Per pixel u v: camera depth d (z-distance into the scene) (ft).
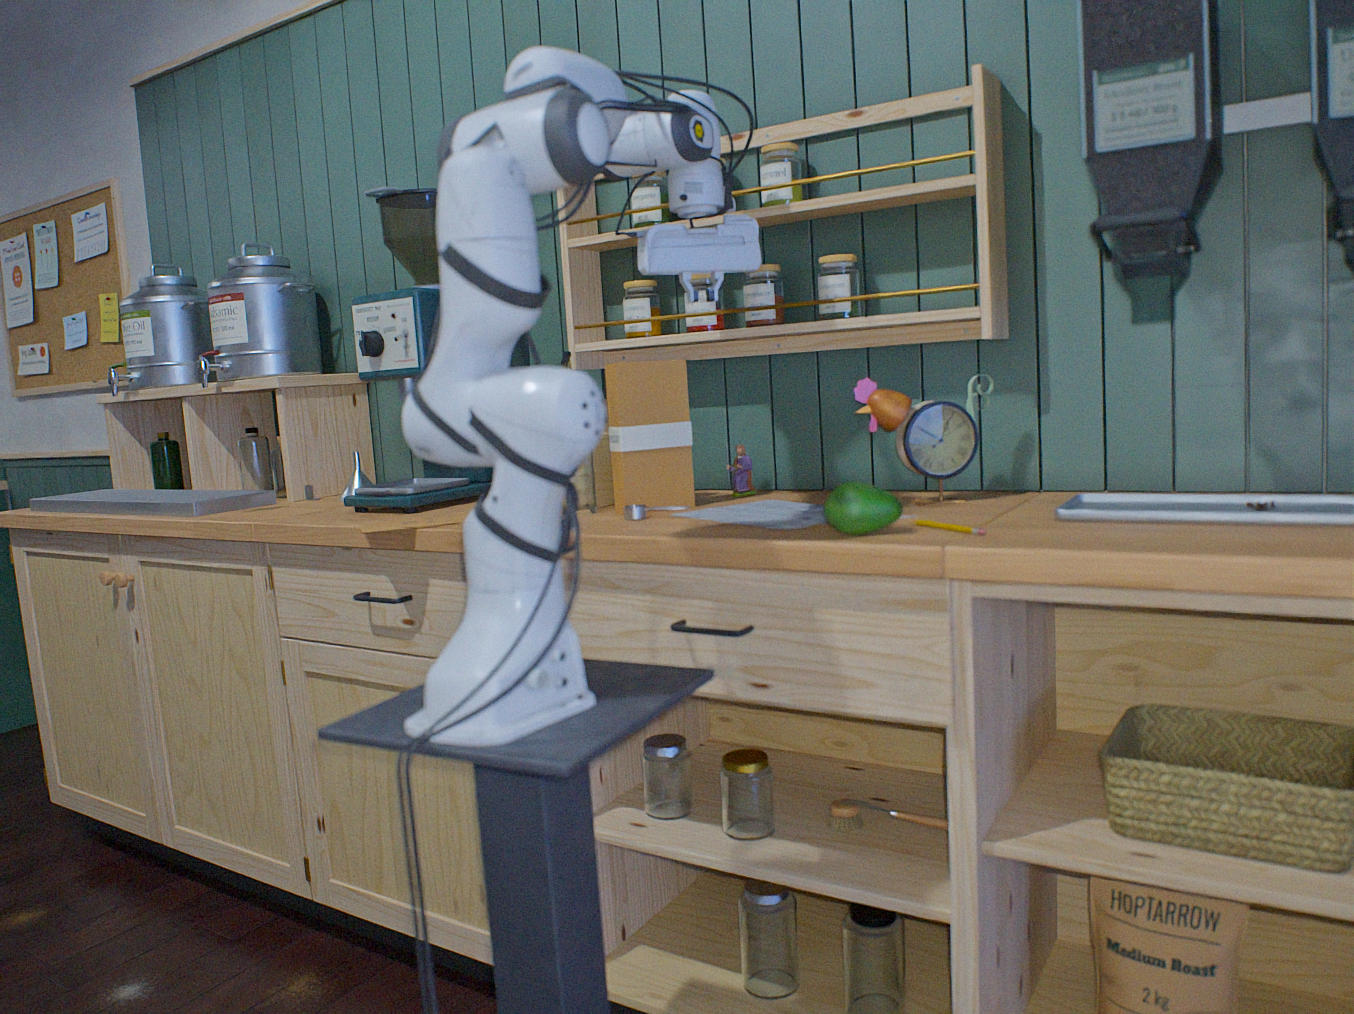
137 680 7.537
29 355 11.083
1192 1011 4.274
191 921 7.162
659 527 4.945
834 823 5.217
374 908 6.337
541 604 3.369
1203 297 4.781
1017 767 4.747
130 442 8.852
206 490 7.789
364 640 6.015
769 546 4.331
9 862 8.262
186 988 6.309
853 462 5.877
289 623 6.395
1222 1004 4.254
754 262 5.334
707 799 5.728
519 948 3.900
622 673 4.165
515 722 3.541
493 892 3.921
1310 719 4.792
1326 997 4.885
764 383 6.116
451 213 3.552
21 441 11.562
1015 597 3.957
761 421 6.163
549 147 3.663
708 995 5.329
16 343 11.242
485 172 3.532
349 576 6.009
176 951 6.761
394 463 7.966
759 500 5.753
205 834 7.368
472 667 3.544
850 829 5.207
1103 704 5.318
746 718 6.545
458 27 7.020
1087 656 5.331
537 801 3.754
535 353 4.088
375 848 6.284
